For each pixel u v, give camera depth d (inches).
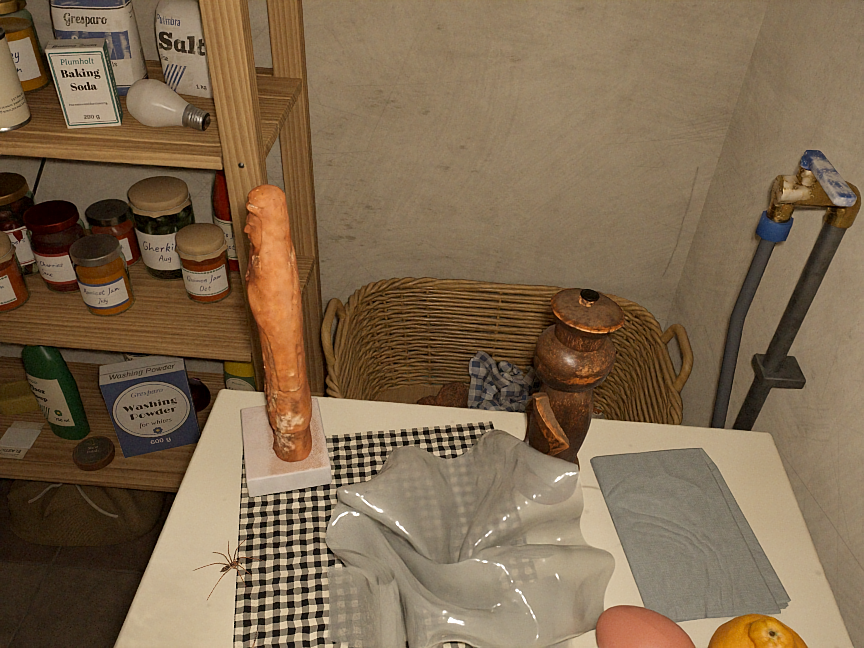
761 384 33.46
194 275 45.04
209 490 25.46
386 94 45.58
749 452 27.76
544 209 49.93
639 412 45.94
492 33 42.77
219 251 44.82
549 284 53.87
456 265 53.40
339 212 51.26
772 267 37.57
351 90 45.58
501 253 52.45
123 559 60.66
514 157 47.65
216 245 44.42
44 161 49.59
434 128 46.78
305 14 42.86
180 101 36.35
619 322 21.33
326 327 41.84
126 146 35.63
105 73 35.59
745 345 40.22
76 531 60.38
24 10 43.91
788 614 22.71
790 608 22.86
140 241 46.64
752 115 41.70
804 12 36.15
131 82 39.71
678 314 52.44
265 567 23.22
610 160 47.30
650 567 23.34
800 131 35.60
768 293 37.81
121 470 52.95
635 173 47.75
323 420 28.18
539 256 52.38
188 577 22.89
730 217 43.87
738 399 40.62
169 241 46.21
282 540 23.99
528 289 48.68
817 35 34.61
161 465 53.43
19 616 56.57
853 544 28.46
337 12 42.66
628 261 52.10
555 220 50.41
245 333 44.59
